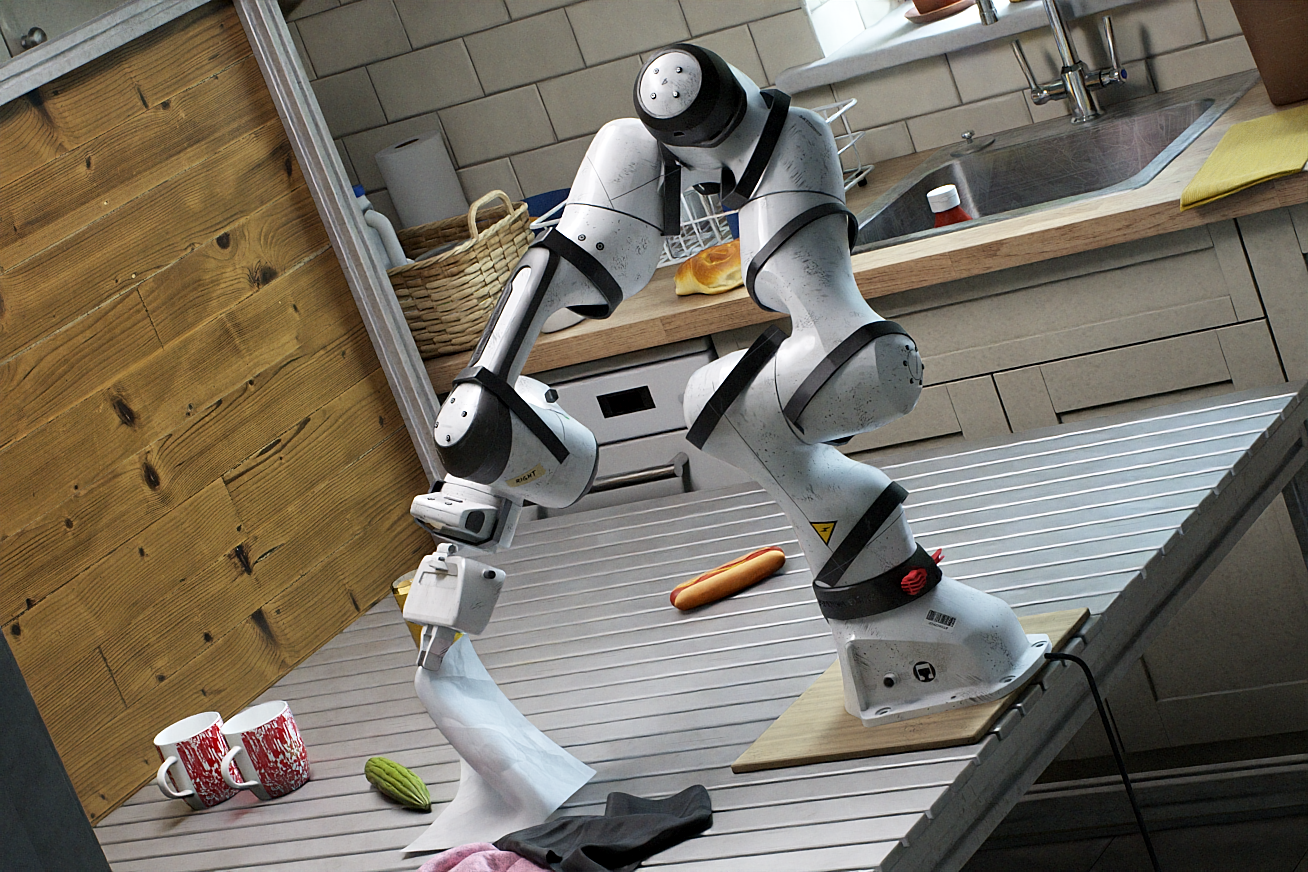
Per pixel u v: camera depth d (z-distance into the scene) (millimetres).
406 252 5159
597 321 4771
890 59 4975
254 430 4438
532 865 3370
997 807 3330
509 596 4394
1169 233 4287
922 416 4578
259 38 4522
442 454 3461
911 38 4960
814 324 3355
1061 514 3891
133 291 4286
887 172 5011
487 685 3638
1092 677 3401
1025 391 4486
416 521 3584
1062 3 4811
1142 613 3630
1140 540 3707
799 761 3434
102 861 1489
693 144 3454
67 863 1471
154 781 4195
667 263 4851
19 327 4116
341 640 4487
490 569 3517
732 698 3705
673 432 4767
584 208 3516
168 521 4285
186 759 3986
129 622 4206
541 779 3563
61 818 1472
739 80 3468
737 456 3416
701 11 5140
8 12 4818
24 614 4063
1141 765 4742
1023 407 4498
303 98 4555
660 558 4308
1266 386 4064
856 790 3318
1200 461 3888
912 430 4595
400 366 4648
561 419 3510
